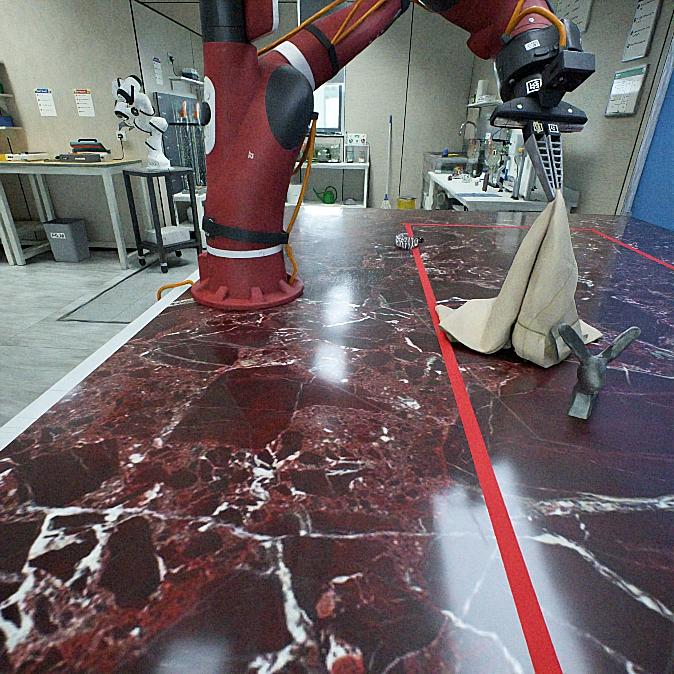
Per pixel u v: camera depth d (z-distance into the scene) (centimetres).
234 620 27.3
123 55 365.8
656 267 99.5
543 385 52.9
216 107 65.4
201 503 35.7
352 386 52.2
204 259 77.7
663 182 141.5
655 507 36.0
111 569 30.3
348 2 549.6
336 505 35.7
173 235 380.7
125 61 367.6
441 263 100.2
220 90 64.3
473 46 62.7
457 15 58.6
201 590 29.1
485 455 41.4
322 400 49.4
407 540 32.8
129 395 49.8
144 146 396.2
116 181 411.7
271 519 34.4
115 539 32.5
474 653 25.8
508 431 44.8
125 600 28.4
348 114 604.5
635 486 38.1
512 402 49.5
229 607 28.1
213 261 75.1
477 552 31.9
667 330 68.1
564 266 53.5
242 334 64.8
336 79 593.7
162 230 385.2
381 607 28.2
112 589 29.0
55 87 380.3
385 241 119.0
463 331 63.9
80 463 39.8
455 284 86.9
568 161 288.7
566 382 53.6
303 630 26.8
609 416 47.4
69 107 386.5
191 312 72.1
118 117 353.0
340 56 88.0
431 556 31.6
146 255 427.6
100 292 332.2
